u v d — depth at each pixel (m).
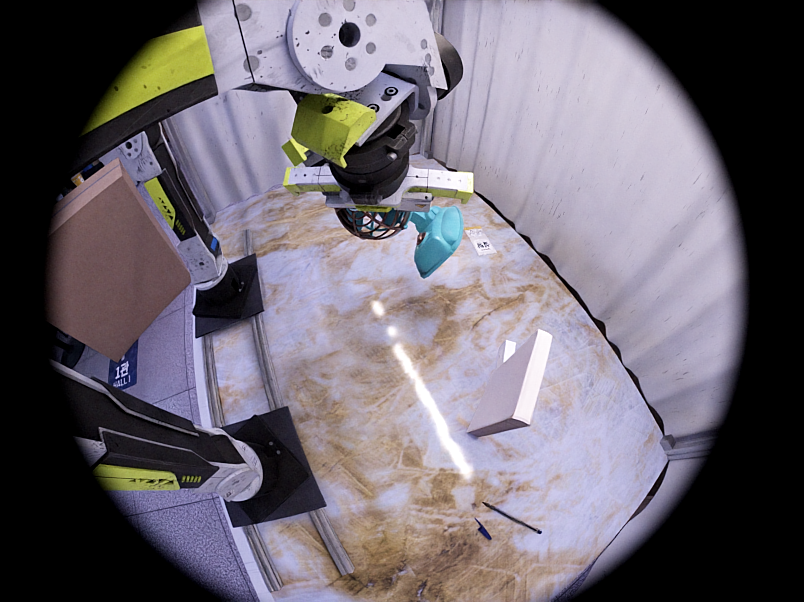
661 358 0.362
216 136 0.566
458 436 0.398
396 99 0.123
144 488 0.094
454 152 0.845
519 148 0.572
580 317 0.537
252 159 0.689
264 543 0.263
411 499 0.334
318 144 0.123
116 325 1.012
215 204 0.734
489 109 0.592
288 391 0.436
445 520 0.310
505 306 0.553
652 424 0.361
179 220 0.317
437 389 0.449
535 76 0.404
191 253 0.380
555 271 1.090
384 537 0.292
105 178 0.786
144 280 1.127
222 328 0.502
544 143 0.500
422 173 0.223
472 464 0.367
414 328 0.520
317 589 0.223
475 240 0.661
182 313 1.336
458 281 0.590
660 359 0.365
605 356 0.474
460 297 0.565
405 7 0.072
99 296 0.856
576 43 0.276
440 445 0.389
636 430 0.362
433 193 0.239
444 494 0.338
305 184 0.232
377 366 0.472
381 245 0.650
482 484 0.345
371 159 0.142
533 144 0.528
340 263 0.614
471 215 0.734
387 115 0.126
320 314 0.533
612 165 0.359
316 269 0.602
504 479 0.347
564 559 0.235
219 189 0.710
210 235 0.420
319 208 0.740
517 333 0.514
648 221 0.331
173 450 0.129
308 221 0.705
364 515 0.315
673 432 0.317
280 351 0.481
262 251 0.637
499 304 0.556
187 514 0.677
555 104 0.414
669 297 0.326
